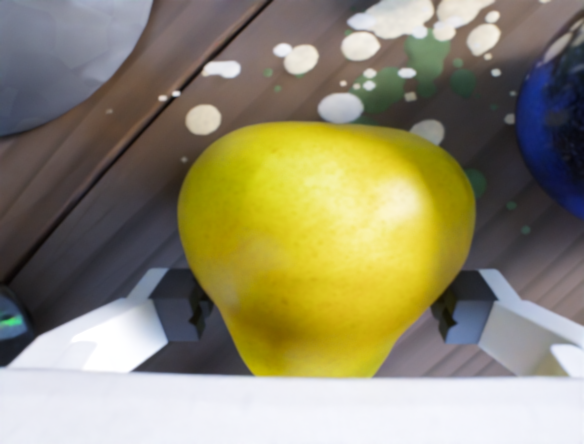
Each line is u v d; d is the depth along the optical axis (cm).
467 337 9.4
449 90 12.1
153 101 13.6
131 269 13.9
